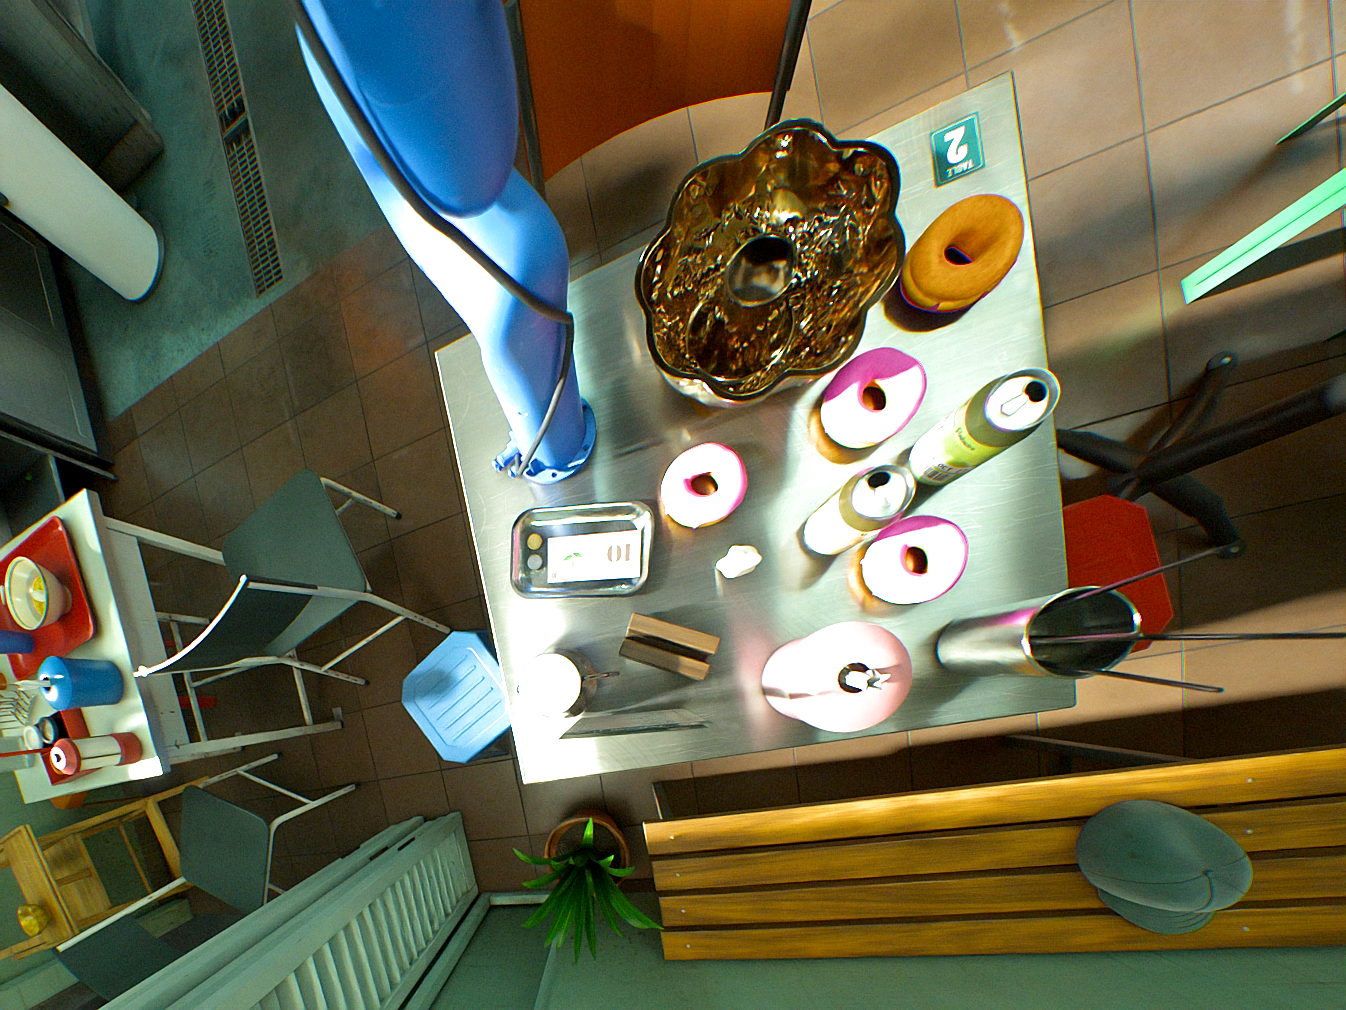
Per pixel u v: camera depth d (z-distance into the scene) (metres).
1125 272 0.815
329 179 1.314
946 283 0.393
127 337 1.686
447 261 0.303
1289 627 0.825
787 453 0.490
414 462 1.391
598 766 0.628
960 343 0.422
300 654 1.668
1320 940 0.597
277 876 1.920
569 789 1.416
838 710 0.420
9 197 1.233
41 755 1.025
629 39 0.479
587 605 0.594
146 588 1.010
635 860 1.386
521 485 0.594
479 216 0.275
